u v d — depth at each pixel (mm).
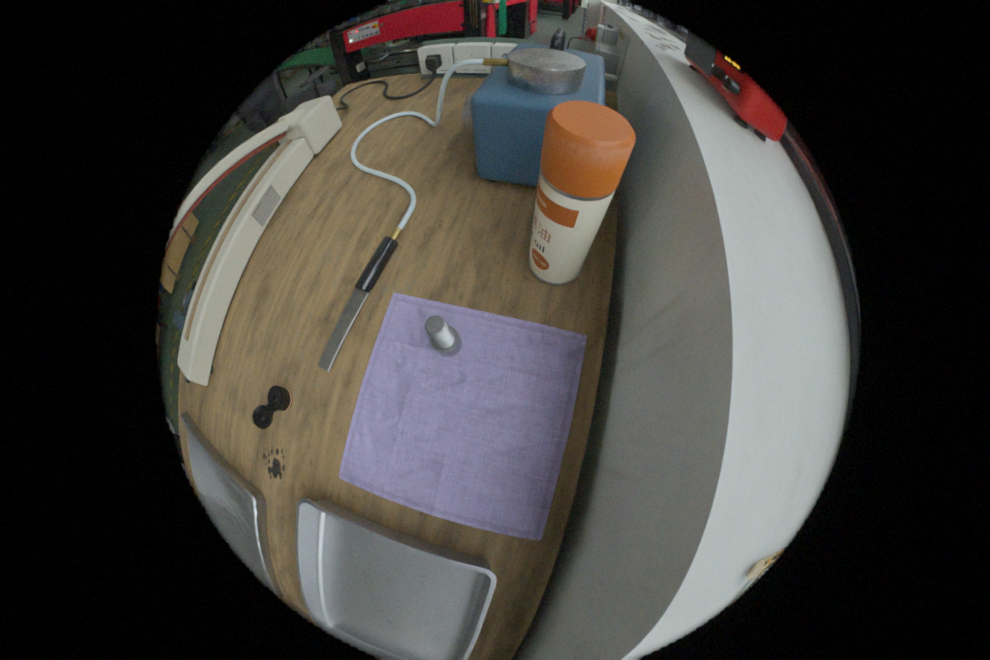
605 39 580
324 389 304
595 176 179
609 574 168
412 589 233
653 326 243
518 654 231
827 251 157
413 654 183
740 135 198
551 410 301
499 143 308
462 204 381
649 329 251
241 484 234
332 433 289
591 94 255
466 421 295
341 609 206
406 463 282
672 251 227
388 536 231
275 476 266
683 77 240
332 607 204
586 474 321
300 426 289
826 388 116
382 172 397
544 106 248
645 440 203
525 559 252
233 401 292
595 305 337
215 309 295
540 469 282
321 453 281
